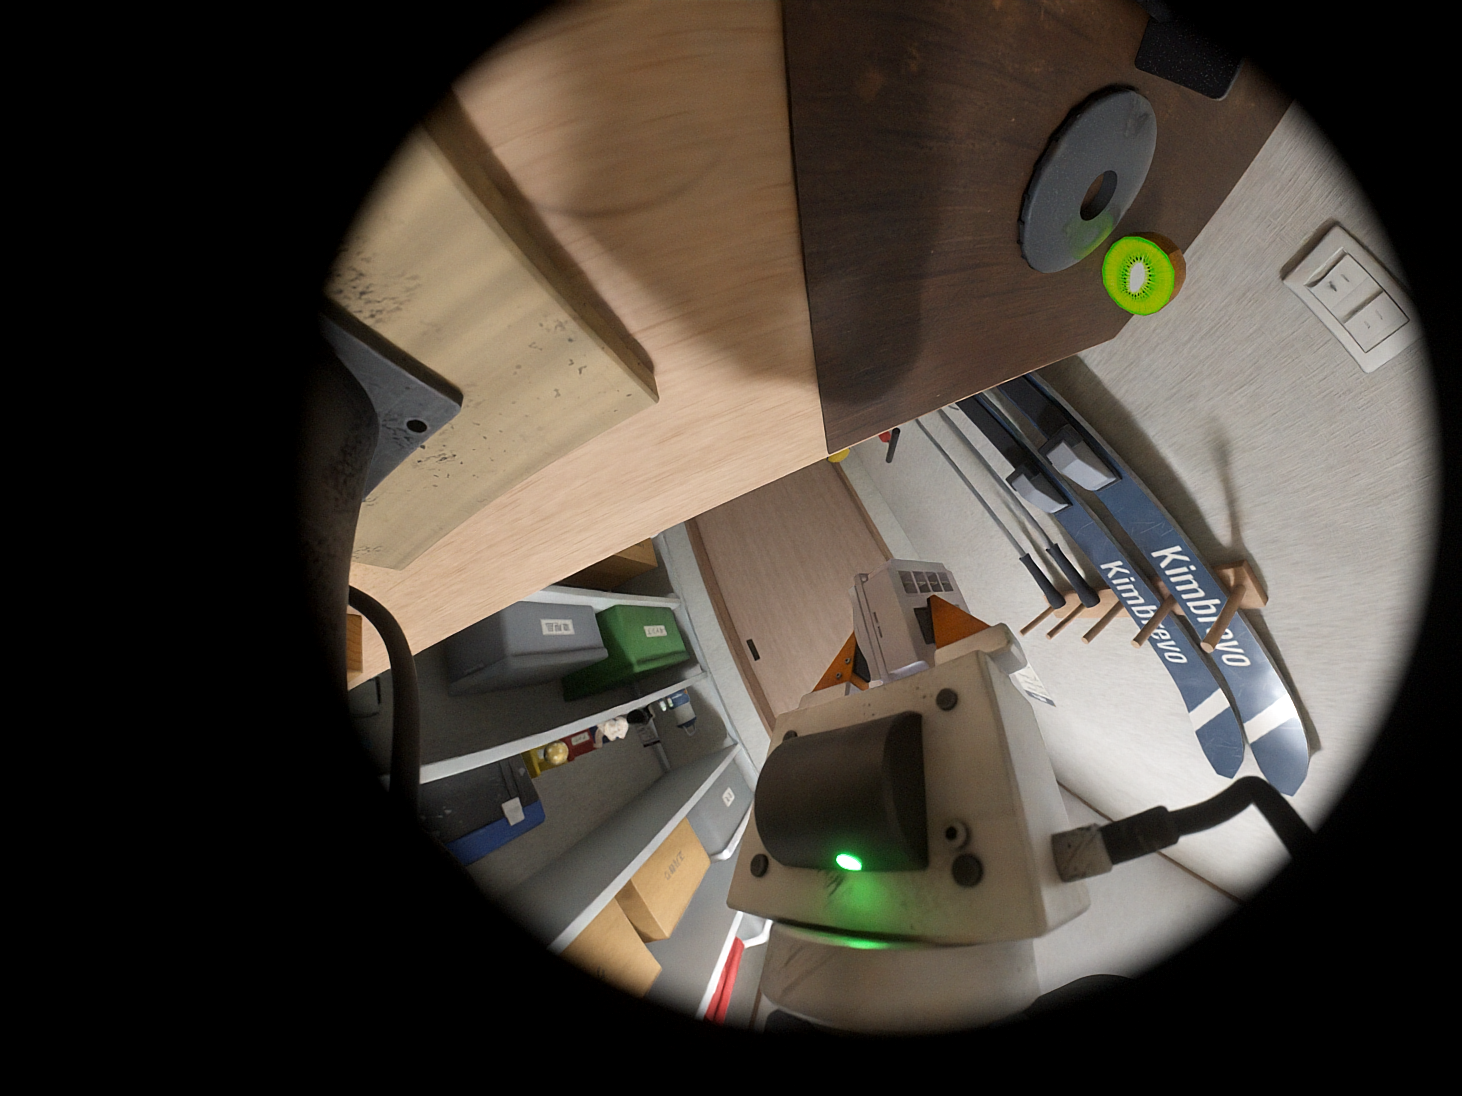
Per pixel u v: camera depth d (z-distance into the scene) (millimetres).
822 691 121
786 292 104
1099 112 69
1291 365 178
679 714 1072
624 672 875
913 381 195
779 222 81
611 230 59
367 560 55
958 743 61
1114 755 667
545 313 55
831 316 119
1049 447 425
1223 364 241
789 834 51
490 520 103
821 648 1560
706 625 1443
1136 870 527
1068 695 808
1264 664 252
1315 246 116
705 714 1257
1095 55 53
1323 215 100
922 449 1052
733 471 185
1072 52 52
